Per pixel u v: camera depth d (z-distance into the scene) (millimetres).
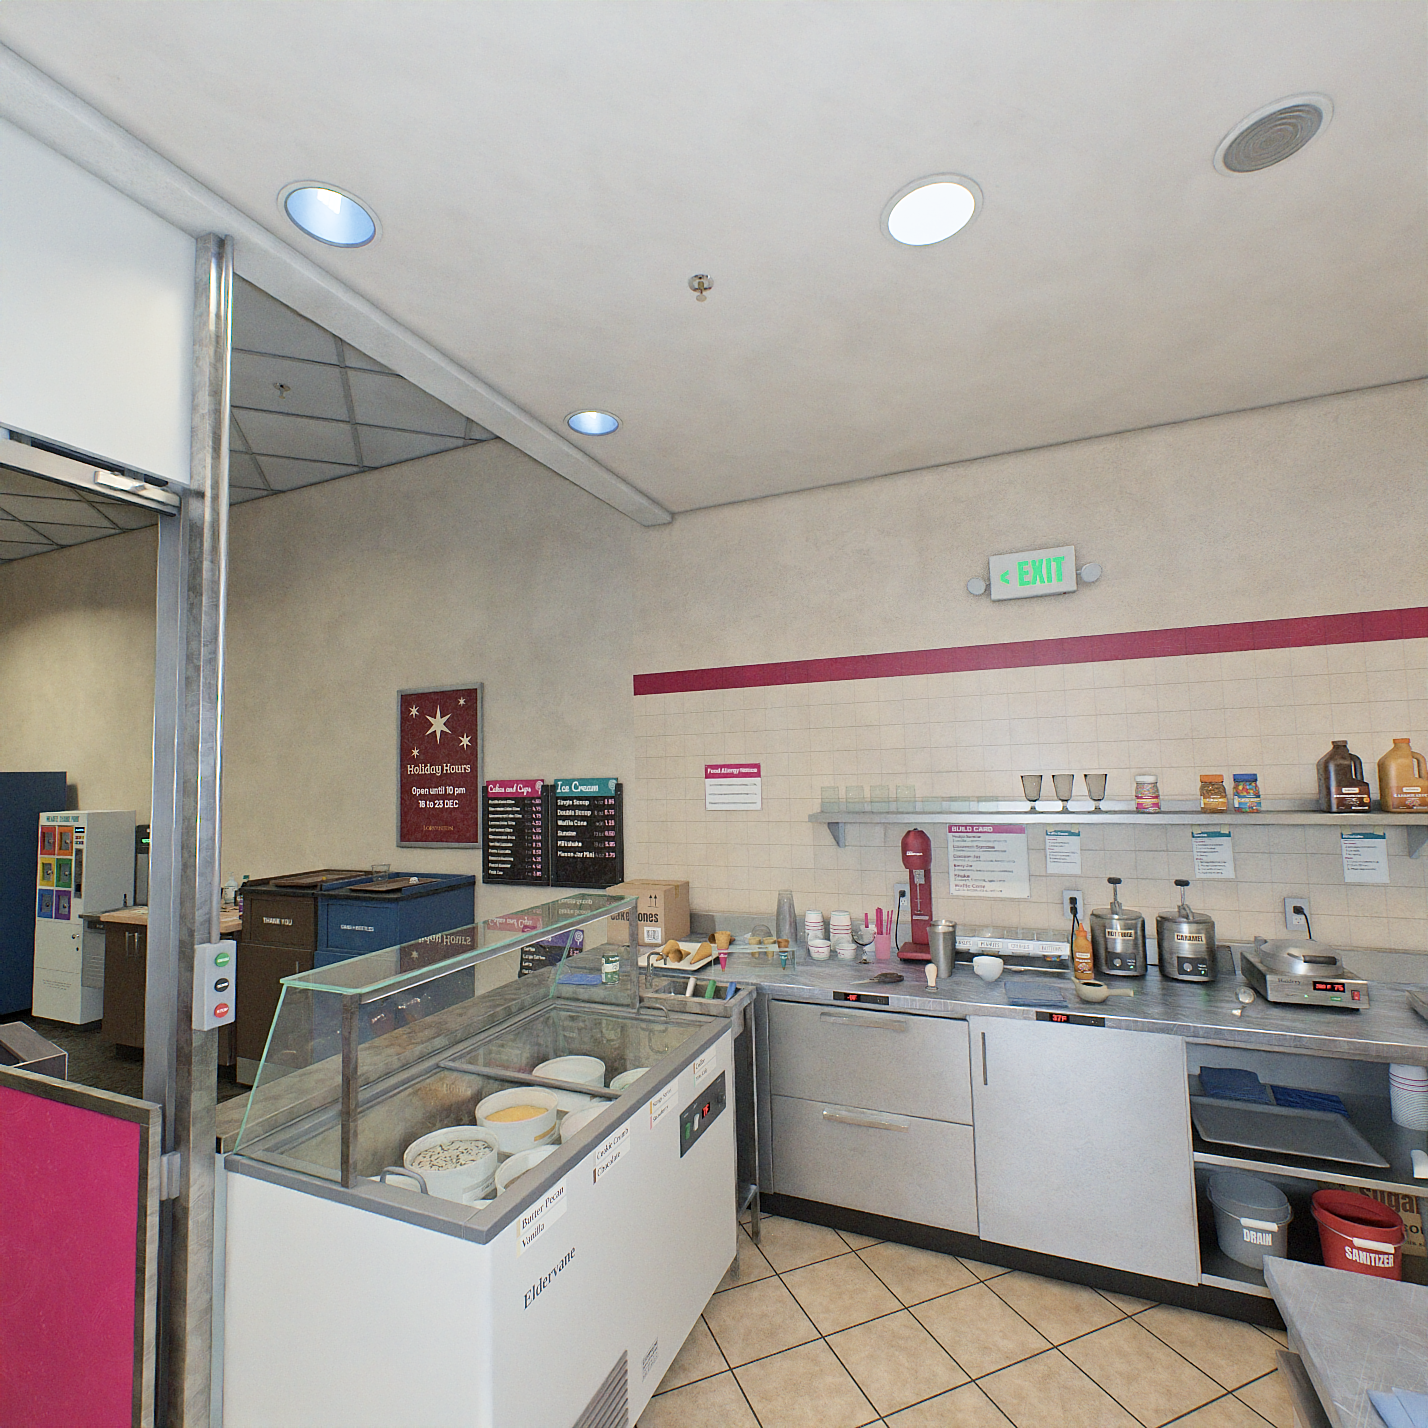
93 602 5926
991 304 2165
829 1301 2344
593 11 1307
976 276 2039
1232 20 1351
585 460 3093
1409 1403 886
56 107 1416
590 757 3973
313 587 4910
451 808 4322
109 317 1590
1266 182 1732
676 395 2641
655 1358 1906
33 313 1465
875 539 3416
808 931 3285
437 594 4470
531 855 4074
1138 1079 2288
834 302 2138
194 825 1652
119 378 1602
